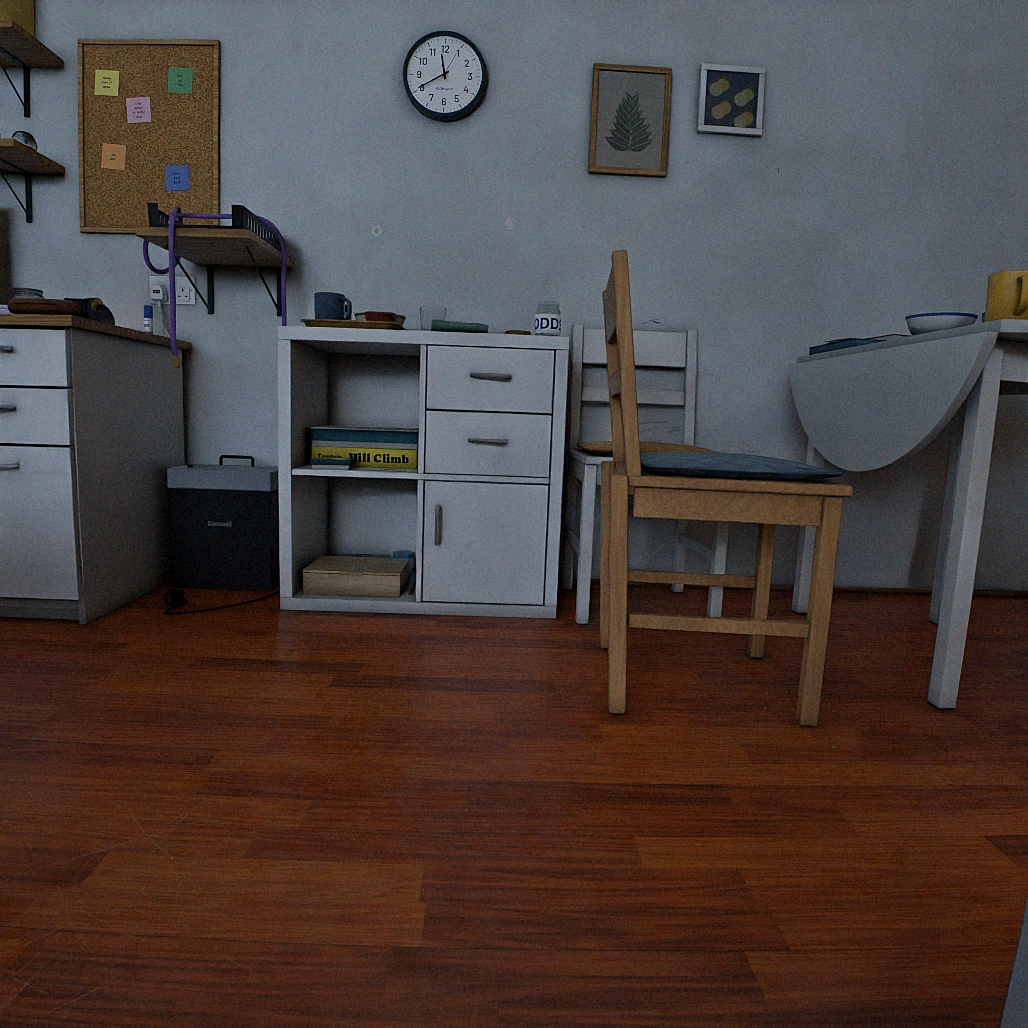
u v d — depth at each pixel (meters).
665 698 1.333
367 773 1.013
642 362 2.087
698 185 2.066
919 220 2.093
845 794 0.997
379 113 2.017
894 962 0.673
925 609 2.062
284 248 1.936
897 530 2.236
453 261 2.085
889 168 2.069
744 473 1.191
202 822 0.870
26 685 1.257
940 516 2.233
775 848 0.863
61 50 1.968
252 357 2.114
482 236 2.076
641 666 1.504
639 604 2.011
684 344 2.091
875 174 2.071
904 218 2.092
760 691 1.383
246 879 0.767
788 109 2.038
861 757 1.112
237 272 2.076
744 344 2.139
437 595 1.825
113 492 1.726
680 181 2.064
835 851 0.859
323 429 1.884
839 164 2.065
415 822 0.895
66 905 0.706
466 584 1.822
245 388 2.127
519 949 0.683
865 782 1.032
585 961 0.670
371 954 0.667
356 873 0.788
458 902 0.748
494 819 0.909
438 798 0.954
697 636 1.729
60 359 1.514
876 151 2.061
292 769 1.014
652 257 2.095
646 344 2.086
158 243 1.788
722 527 1.766
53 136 2.004
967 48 2.020
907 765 1.088
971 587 1.271
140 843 0.819
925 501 2.224
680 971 0.660
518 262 2.089
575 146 2.043
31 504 1.560
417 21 1.981
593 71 1.995
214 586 1.987
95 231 2.035
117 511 1.748
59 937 0.661
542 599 1.833
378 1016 0.596
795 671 1.502
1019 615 2.024
